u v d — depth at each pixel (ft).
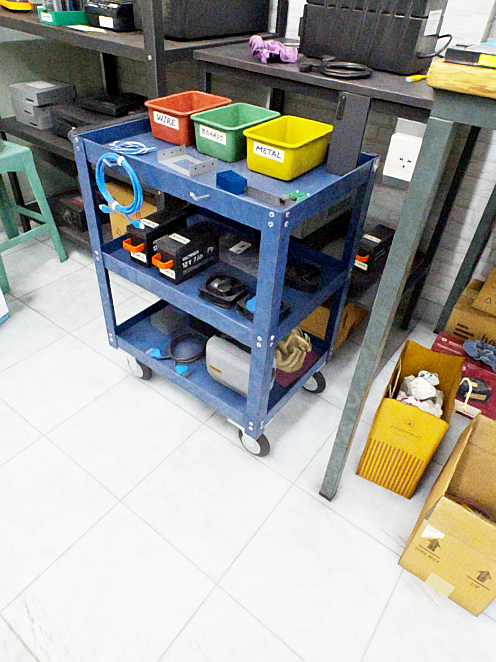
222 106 3.550
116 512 3.529
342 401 4.543
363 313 5.433
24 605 3.017
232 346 3.694
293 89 3.573
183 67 6.033
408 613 3.110
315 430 4.245
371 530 3.537
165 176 2.808
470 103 1.803
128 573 3.197
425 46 3.552
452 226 4.930
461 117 1.843
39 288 5.705
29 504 3.542
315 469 3.923
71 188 7.363
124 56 3.987
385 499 3.746
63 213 6.160
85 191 3.379
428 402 3.656
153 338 4.377
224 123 3.488
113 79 6.819
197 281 3.618
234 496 3.686
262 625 3.001
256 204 2.485
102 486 3.689
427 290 5.461
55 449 3.930
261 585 3.186
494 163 4.415
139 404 4.363
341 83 3.301
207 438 4.105
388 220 5.121
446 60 1.767
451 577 3.062
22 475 3.727
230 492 3.711
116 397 4.414
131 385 4.544
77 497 3.606
